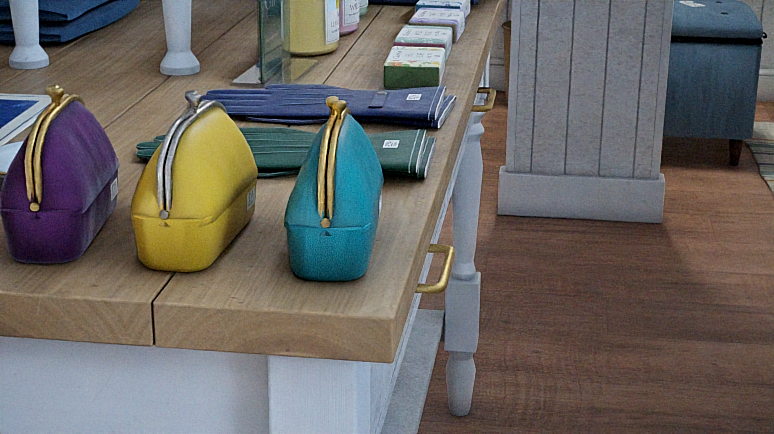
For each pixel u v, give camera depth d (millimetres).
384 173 1054
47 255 866
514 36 3152
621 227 3219
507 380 2432
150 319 820
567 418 2295
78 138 893
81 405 906
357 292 832
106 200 935
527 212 3284
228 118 923
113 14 1618
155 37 1561
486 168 3666
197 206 841
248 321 810
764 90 4378
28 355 898
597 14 3108
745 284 2879
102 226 943
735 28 3549
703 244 3111
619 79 3152
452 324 2229
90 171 892
